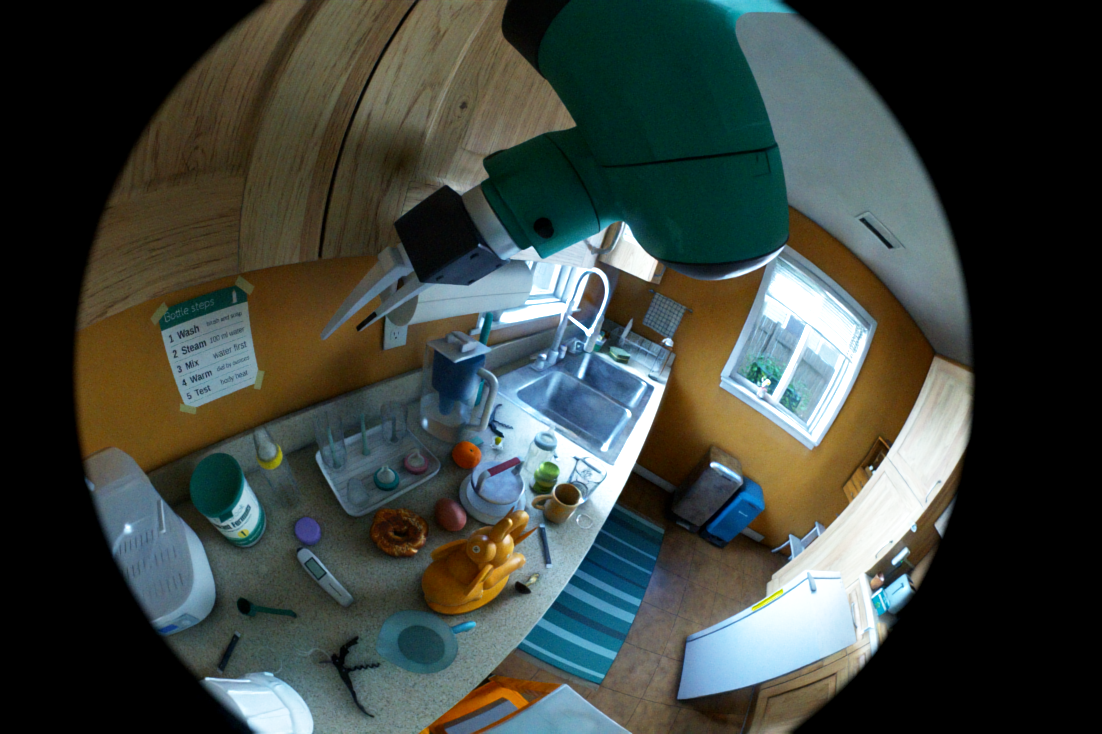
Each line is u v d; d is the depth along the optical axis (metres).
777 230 0.067
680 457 1.895
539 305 1.385
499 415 0.865
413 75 0.113
